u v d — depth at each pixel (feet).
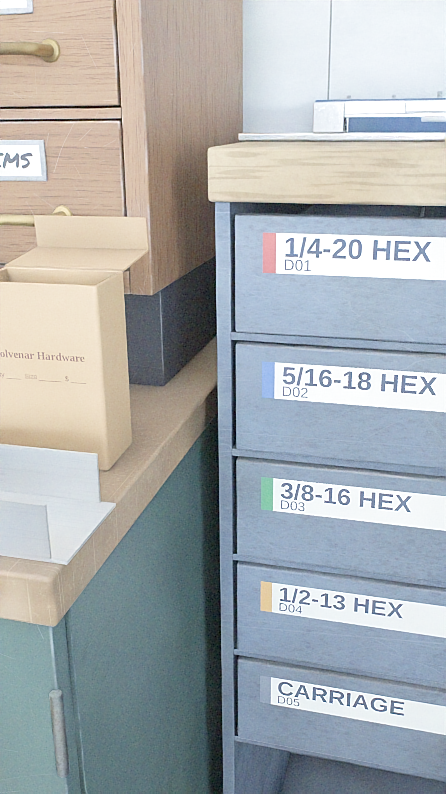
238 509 2.176
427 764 2.295
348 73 2.825
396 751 2.308
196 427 2.182
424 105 1.975
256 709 2.390
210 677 2.683
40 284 1.658
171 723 2.261
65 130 2.031
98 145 2.021
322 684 2.297
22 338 1.709
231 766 2.509
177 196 2.256
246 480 2.139
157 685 2.102
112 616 1.739
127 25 1.905
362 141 2.048
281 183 1.802
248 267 1.941
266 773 3.154
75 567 1.462
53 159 2.065
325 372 1.978
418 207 2.814
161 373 2.300
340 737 2.344
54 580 1.379
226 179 1.831
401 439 1.987
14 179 2.105
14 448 1.628
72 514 1.572
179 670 2.300
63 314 1.668
